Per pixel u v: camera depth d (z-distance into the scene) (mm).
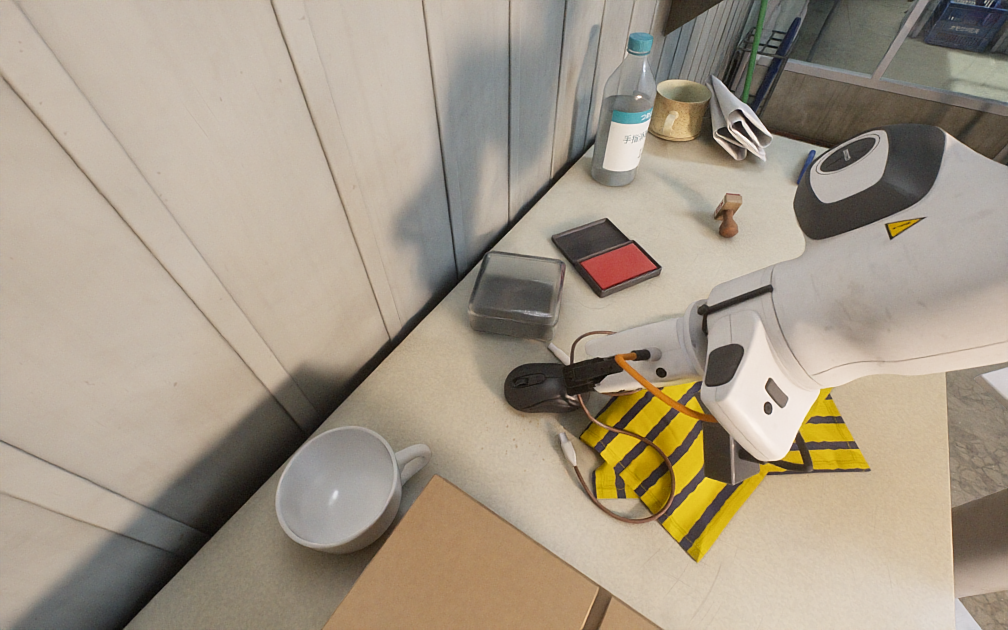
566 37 654
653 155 881
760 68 2306
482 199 646
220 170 308
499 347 569
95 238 262
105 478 328
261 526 427
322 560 408
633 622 268
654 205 772
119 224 269
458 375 541
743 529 428
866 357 244
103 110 241
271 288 387
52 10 210
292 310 418
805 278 265
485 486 453
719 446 318
